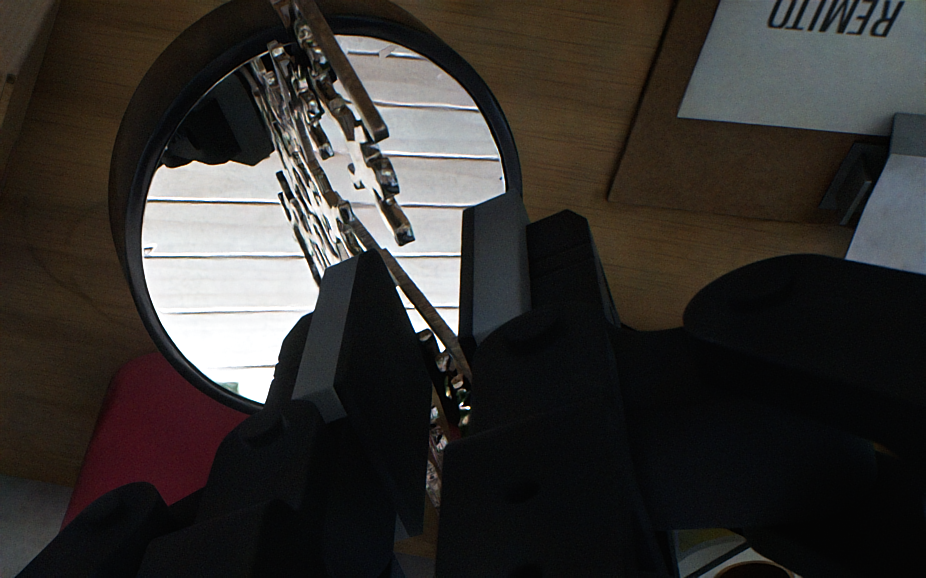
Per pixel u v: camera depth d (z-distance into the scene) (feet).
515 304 0.348
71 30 1.142
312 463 0.333
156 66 0.673
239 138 0.626
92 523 0.364
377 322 0.426
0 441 1.801
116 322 1.503
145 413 1.463
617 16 1.016
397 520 0.402
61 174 1.305
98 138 1.251
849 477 0.288
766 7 0.965
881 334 0.243
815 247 1.180
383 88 0.620
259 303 0.686
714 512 0.308
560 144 1.138
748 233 1.182
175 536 0.303
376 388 0.399
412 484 0.410
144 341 1.524
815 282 0.271
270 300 0.686
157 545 0.304
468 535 0.236
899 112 1.020
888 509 0.288
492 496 0.242
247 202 0.648
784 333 0.261
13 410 1.722
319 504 0.329
